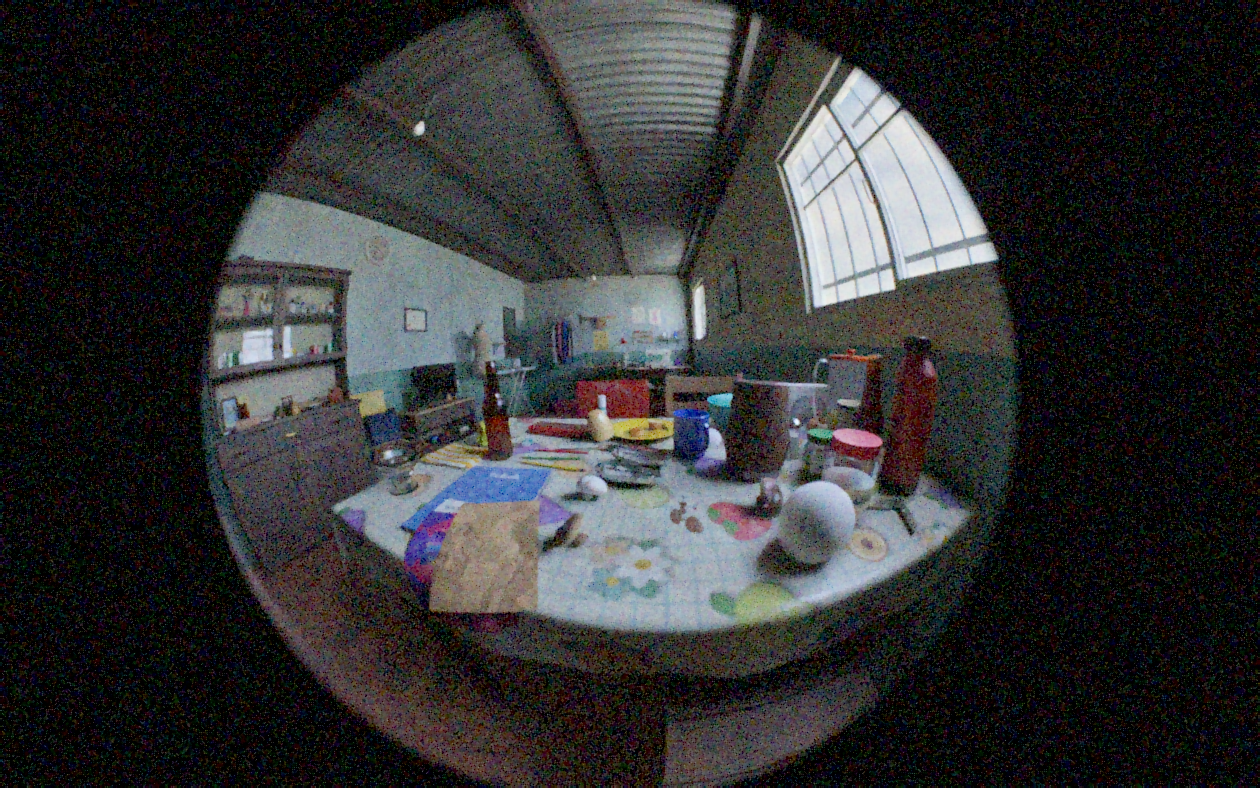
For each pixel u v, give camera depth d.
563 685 0.467
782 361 1.124
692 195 1.667
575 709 0.374
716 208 1.830
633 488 0.433
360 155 0.553
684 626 0.164
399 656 0.385
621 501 0.394
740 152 1.021
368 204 1.075
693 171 1.347
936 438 0.246
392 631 0.484
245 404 0.415
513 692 0.408
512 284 4.083
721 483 0.420
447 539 0.262
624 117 0.872
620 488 0.436
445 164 1.043
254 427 0.394
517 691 0.416
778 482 0.389
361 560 0.249
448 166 1.069
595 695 0.433
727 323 2.082
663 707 0.262
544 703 0.385
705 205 1.709
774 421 0.373
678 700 0.212
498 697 0.373
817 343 0.798
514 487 0.423
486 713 0.295
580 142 1.093
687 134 0.971
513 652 0.197
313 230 0.744
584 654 0.186
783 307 1.051
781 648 0.143
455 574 0.212
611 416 1.266
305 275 0.714
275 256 0.478
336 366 1.221
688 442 0.528
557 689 0.448
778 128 0.559
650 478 0.448
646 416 1.228
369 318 1.554
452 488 0.403
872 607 0.125
